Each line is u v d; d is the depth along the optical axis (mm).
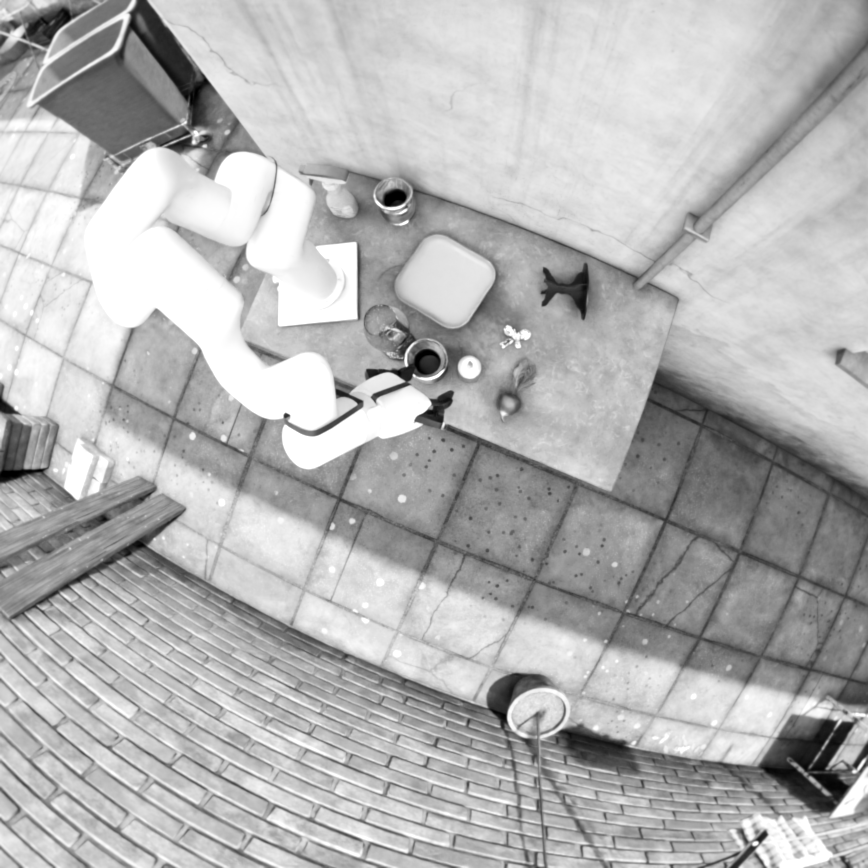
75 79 1237
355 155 1028
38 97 1268
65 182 2140
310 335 1117
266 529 1997
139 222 564
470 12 472
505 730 1768
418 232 1105
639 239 900
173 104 1752
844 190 434
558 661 1900
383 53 617
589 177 769
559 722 1711
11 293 2151
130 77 1396
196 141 2025
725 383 1470
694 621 1861
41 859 391
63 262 2118
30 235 2151
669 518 1881
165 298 553
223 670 1444
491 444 1940
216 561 2013
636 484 1895
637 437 1899
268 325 1125
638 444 1898
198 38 647
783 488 1842
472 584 1933
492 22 479
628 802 1386
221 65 742
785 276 724
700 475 1875
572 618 1901
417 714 1675
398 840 970
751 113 425
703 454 1876
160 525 1838
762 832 648
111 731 902
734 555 1854
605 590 1895
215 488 2016
